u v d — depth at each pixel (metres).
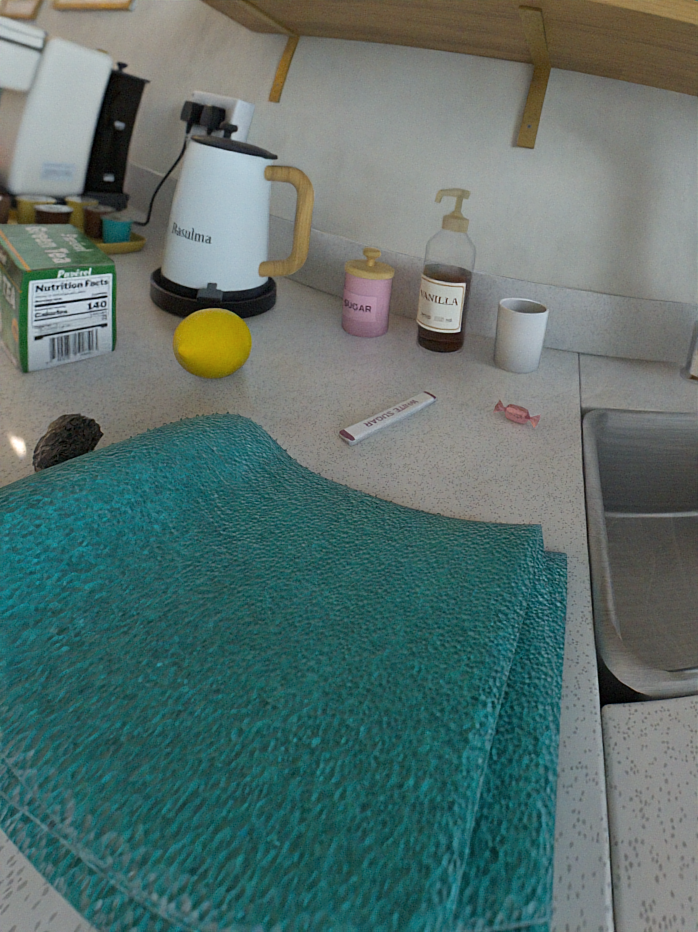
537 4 0.335
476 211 0.475
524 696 0.051
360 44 0.476
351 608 0.062
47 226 0.108
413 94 0.480
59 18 0.343
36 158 0.176
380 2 0.349
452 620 0.072
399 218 0.459
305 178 0.332
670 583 0.207
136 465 0.056
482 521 0.149
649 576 0.215
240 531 0.068
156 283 0.201
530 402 0.309
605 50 0.423
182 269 0.215
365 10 0.370
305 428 0.168
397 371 0.295
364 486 0.144
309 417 0.181
